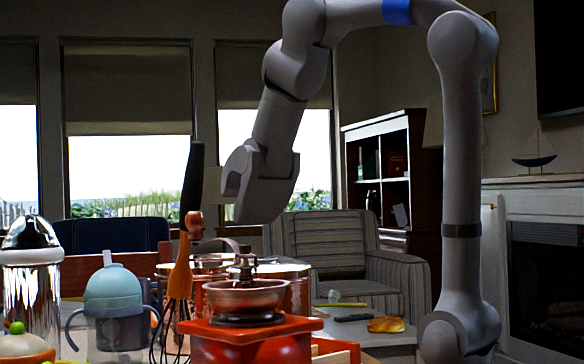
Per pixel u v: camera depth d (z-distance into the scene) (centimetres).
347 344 88.9
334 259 465.2
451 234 92.7
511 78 451.1
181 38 628.5
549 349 356.6
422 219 520.2
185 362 95.7
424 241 520.3
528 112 434.5
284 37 106.0
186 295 90.6
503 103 460.8
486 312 94.4
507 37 454.2
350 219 473.4
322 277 475.5
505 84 457.9
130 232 464.4
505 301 393.5
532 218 366.9
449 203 93.1
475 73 91.6
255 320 79.6
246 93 646.7
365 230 487.1
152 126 627.2
